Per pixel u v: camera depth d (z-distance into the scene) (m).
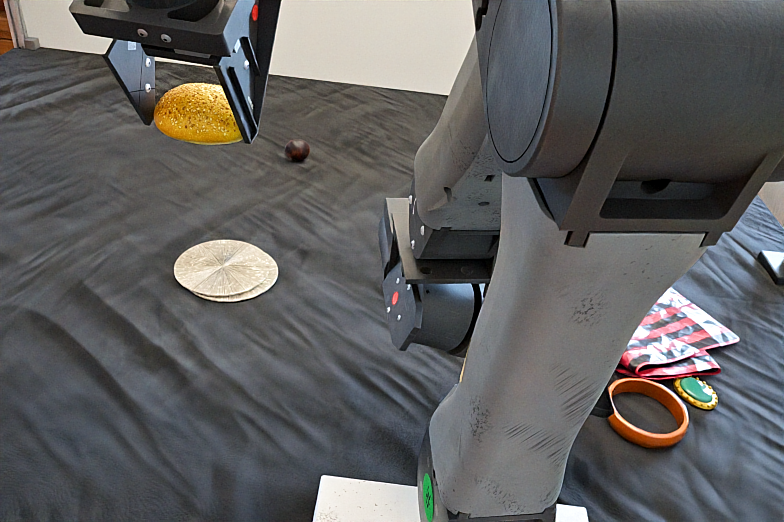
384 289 0.512
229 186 0.885
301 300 0.705
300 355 0.638
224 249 0.757
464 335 0.475
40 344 0.618
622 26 0.164
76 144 0.940
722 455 0.586
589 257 0.208
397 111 1.143
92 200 0.826
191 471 0.522
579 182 0.185
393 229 0.488
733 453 0.589
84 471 0.513
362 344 0.659
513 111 0.194
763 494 0.555
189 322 0.661
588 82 0.165
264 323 0.670
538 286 0.224
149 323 0.655
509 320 0.248
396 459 0.550
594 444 0.582
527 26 0.183
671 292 0.771
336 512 0.490
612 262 0.211
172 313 0.670
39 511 0.483
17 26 1.194
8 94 1.053
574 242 0.203
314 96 1.163
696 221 0.202
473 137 0.308
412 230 0.459
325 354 0.642
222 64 0.416
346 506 0.495
